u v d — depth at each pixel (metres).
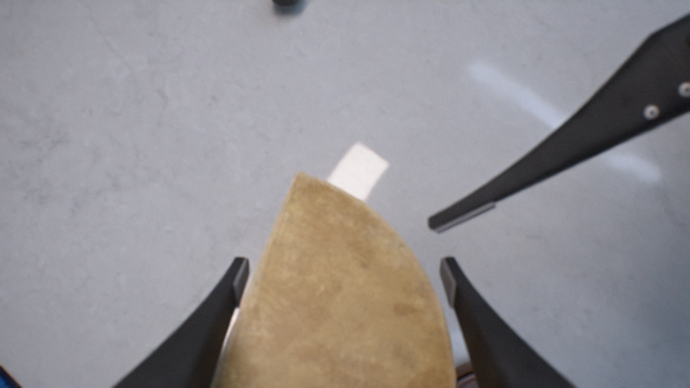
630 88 0.095
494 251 0.318
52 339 0.304
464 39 0.366
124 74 0.360
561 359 0.298
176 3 0.379
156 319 0.307
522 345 0.101
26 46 0.369
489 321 0.110
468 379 0.268
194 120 0.348
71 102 0.354
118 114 0.350
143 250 0.321
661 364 0.296
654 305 0.307
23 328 0.306
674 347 0.299
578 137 0.100
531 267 0.315
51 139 0.345
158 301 0.311
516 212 0.326
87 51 0.367
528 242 0.320
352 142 0.342
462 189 0.331
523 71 0.358
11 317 0.308
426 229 0.323
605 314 0.305
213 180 0.335
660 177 0.332
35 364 0.300
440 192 0.330
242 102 0.352
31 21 0.375
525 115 0.347
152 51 0.366
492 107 0.349
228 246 0.321
